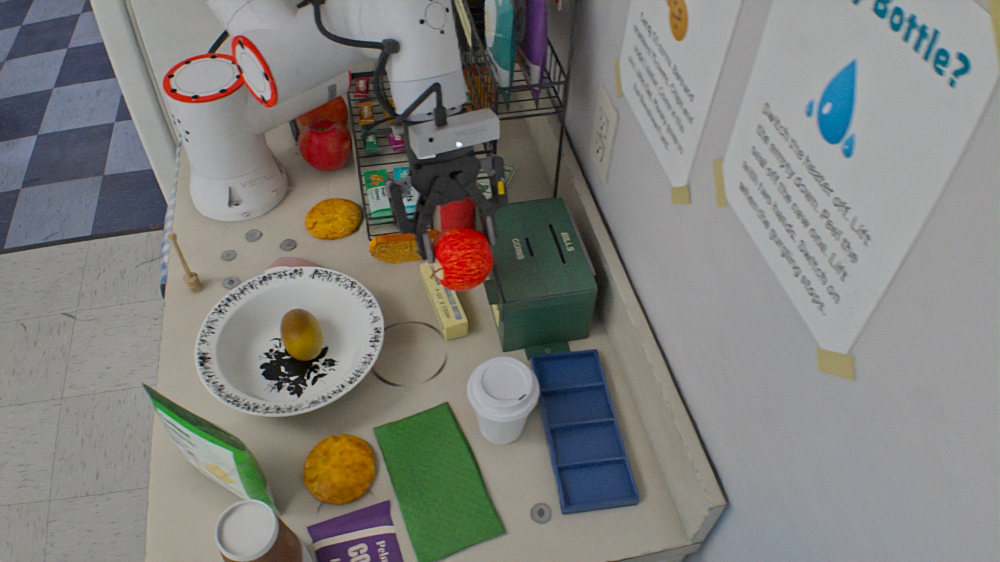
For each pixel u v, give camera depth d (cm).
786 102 55.2
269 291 96.7
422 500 83.7
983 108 36.6
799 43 52.4
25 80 288.4
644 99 82.2
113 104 277.1
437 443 88.4
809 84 52.0
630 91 86.0
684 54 70.8
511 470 87.0
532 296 90.5
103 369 199.3
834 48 48.5
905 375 46.5
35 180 248.5
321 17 76.8
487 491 85.2
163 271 113.8
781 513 65.4
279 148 124.3
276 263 104.2
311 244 110.0
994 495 39.3
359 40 73.4
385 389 93.8
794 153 55.1
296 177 119.7
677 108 74.1
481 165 83.2
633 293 92.5
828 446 56.5
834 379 54.5
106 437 185.8
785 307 59.8
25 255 225.6
